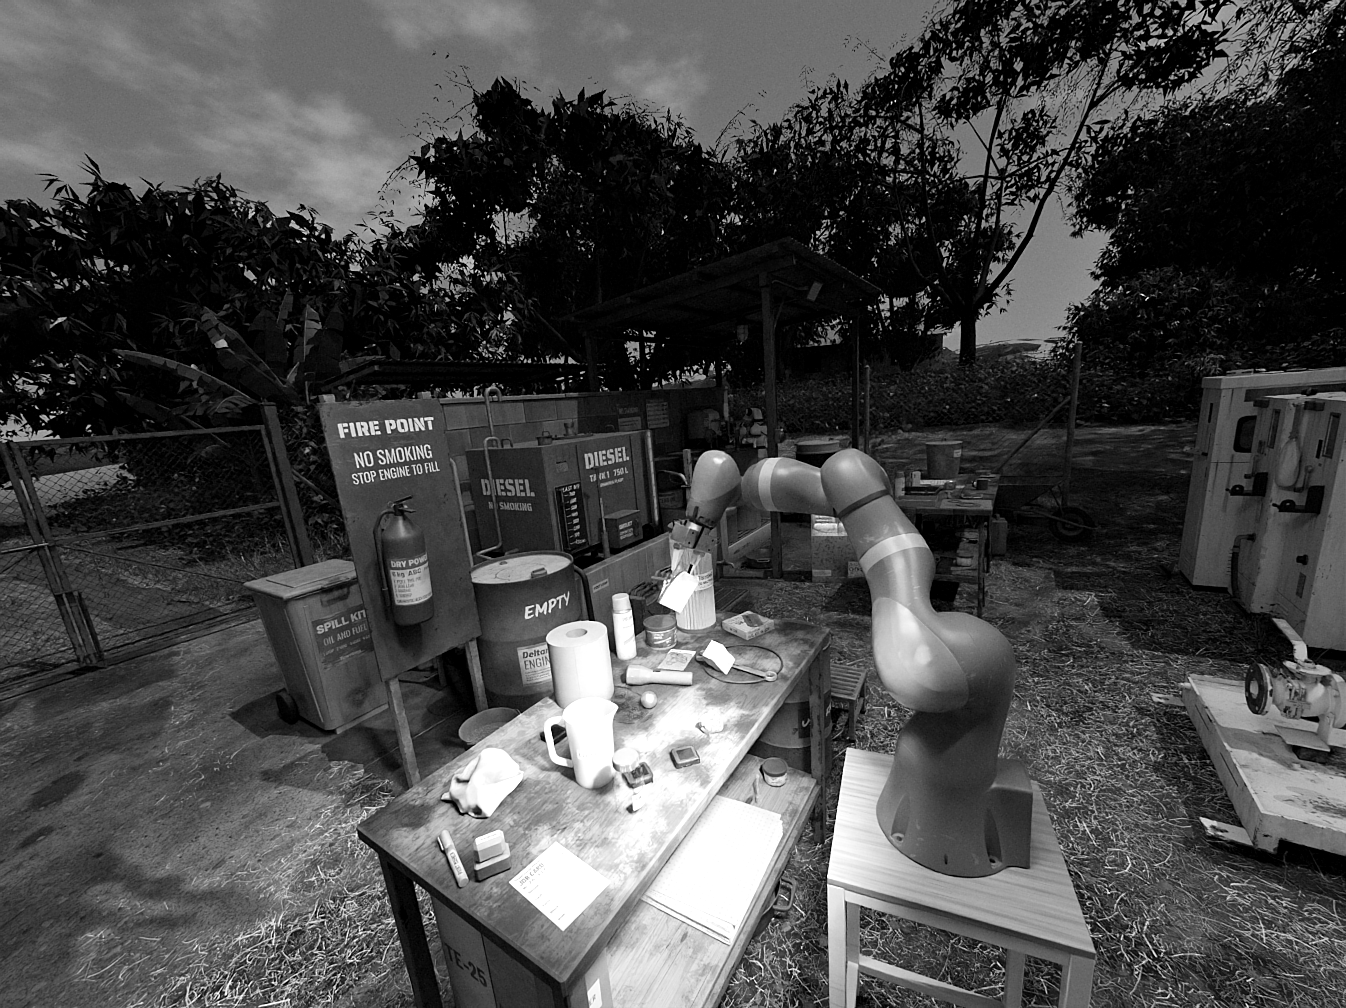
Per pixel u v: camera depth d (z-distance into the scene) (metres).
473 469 3.851
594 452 3.828
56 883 2.087
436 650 2.366
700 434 6.665
